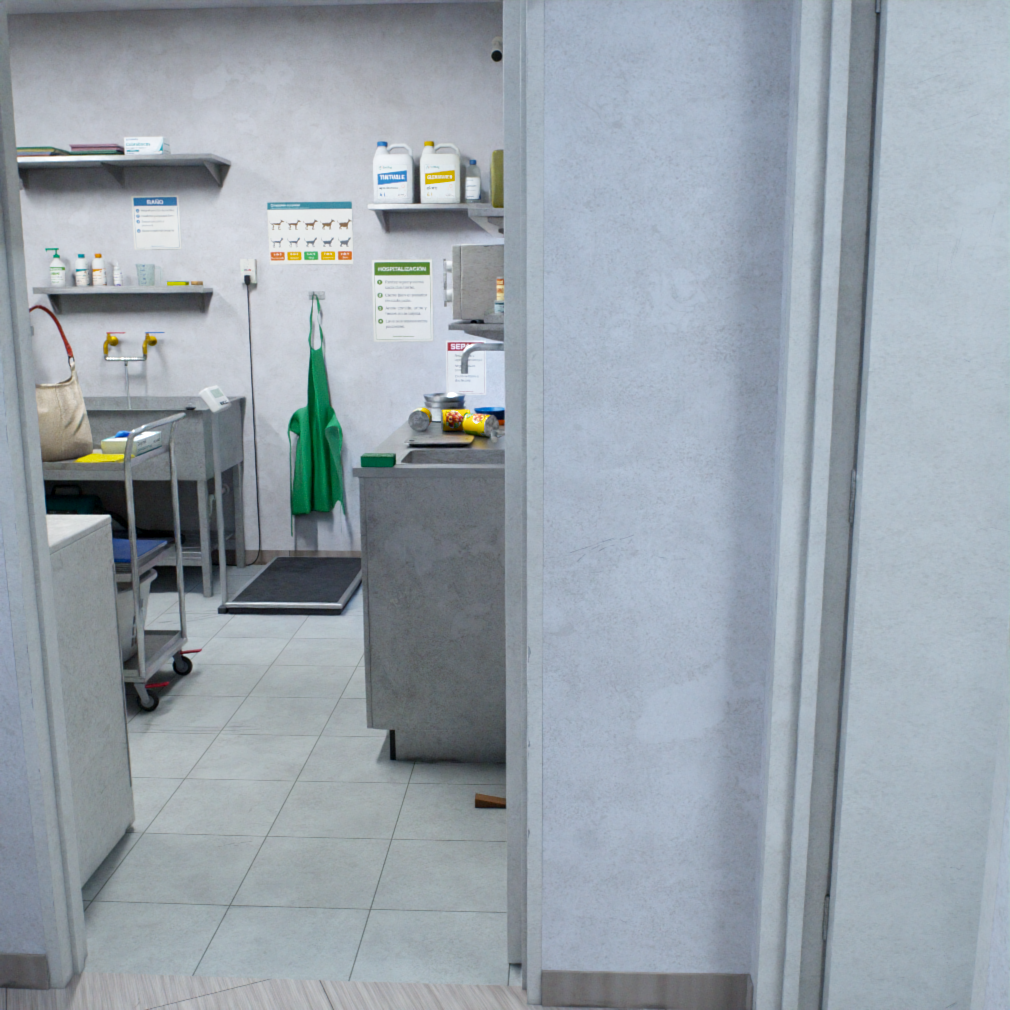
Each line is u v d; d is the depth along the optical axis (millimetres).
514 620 2134
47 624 2113
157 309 5443
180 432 4912
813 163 1760
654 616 1992
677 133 1827
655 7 1789
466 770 3230
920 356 1766
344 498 5588
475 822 2912
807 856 1995
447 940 2378
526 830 2138
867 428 1794
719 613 1985
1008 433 1781
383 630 3220
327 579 5154
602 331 1897
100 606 2665
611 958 2131
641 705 2026
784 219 1846
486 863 2702
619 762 2050
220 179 5303
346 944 2364
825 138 1751
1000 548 1818
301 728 3545
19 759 2107
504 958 2312
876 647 1865
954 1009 1989
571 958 2135
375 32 5140
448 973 2261
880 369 1774
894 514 1819
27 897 2166
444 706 3257
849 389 1827
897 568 1836
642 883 2097
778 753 1959
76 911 2238
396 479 3130
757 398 1907
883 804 1919
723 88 1809
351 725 3569
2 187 1942
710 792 2054
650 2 1788
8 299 1976
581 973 2134
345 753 3352
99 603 2659
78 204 5360
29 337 2057
